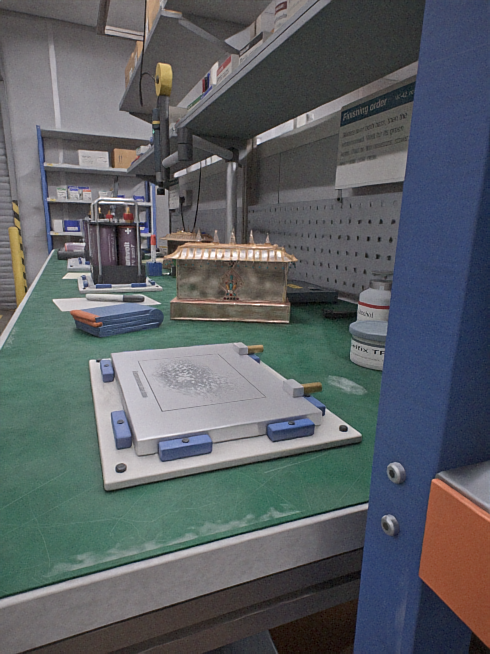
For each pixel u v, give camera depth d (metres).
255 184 1.628
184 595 0.244
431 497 0.176
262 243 1.532
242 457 0.322
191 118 1.278
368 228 0.981
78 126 4.759
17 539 0.245
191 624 0.259
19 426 0.378
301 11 0.671
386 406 0.202
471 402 0.174
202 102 1.167
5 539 0.245
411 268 0.181
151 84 2.117
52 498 0.281
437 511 0.174
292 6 0.756
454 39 0.155
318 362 0.573
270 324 0.787
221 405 0.376
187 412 0.361
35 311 0.854
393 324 0.194
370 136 0.942
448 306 0.165
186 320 0.805
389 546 0.208
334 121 1.156
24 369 0.522
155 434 0.322
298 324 0.792
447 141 0.160
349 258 1.056
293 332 0.732
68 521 0.260
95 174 4.931
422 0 0.594
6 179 4.601
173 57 1.770
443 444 0.174
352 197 1.029
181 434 0.326
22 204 4.741
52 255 2.233
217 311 0.799
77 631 0.224
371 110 0.934
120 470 0.296
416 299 0.180
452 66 0.157
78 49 4.595
